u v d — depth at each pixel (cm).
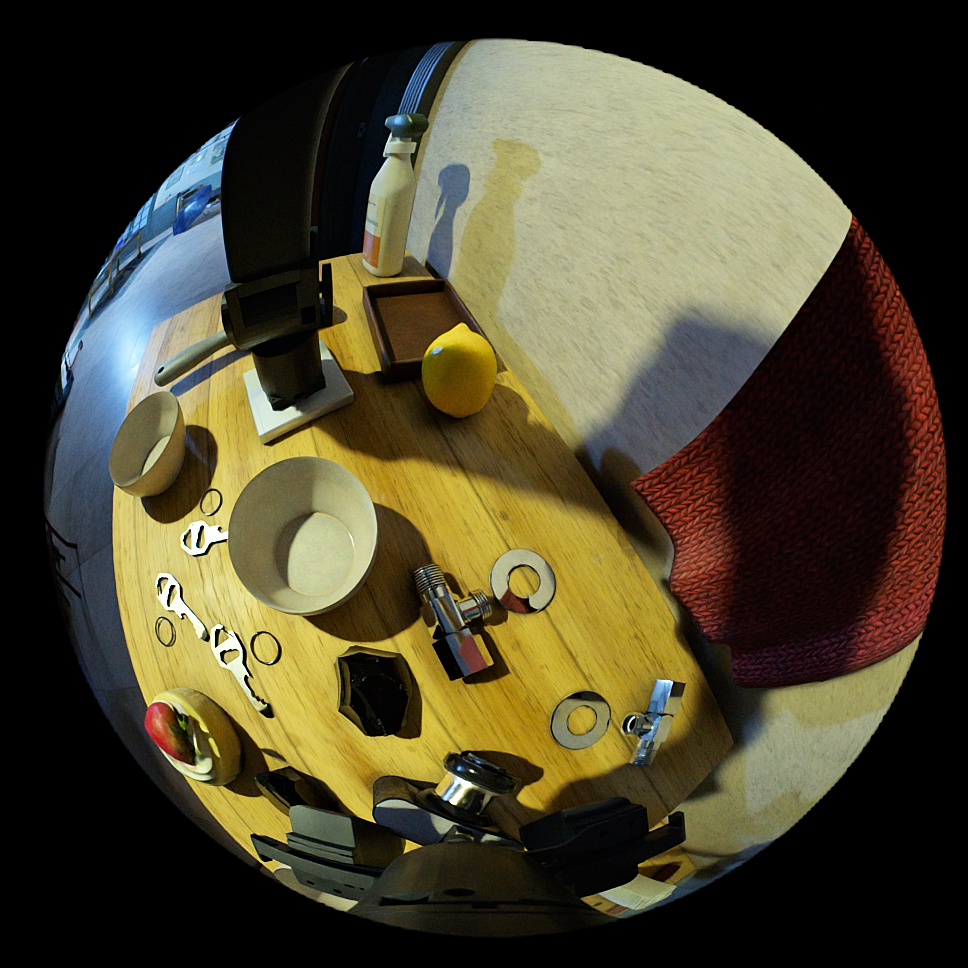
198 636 15.6
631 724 20.1
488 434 30.5
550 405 35.7
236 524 17.0
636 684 22.6
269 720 14.9
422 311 36.4
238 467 22.8
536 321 32.4
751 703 20.9
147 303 124.1
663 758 19.4
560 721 19.9
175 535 18.3
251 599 18.7
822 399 7.2
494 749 18.2
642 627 25.2
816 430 7.8
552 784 17.3
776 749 16.8
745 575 10.6
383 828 9.0
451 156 29.6
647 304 21.2
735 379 17.7
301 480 21.1
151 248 179.9
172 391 23.5
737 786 21.1
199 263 158.5
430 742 17.6
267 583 18.0
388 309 35.3
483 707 19.7
